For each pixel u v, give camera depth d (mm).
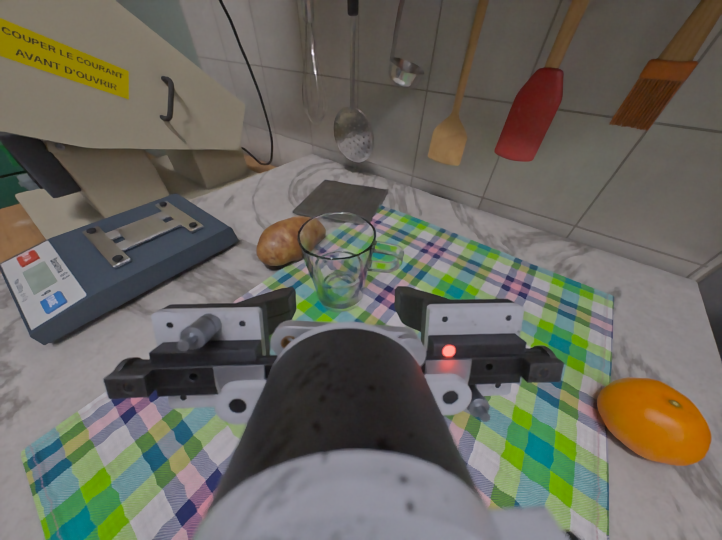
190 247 328
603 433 215
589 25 294
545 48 324
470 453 203
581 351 270
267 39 569
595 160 353
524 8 316
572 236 419
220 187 627
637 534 174
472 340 107
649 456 188
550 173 391
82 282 280
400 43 417
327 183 533
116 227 354
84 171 437
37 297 271
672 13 260
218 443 204
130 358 99
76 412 218
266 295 158
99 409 220
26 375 241
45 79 336
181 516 174
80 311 265
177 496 181
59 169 424
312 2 424
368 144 500
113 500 179
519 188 428
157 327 103
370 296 318
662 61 248
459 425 217
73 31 338
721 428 221
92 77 366
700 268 349
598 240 401
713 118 278
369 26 431
